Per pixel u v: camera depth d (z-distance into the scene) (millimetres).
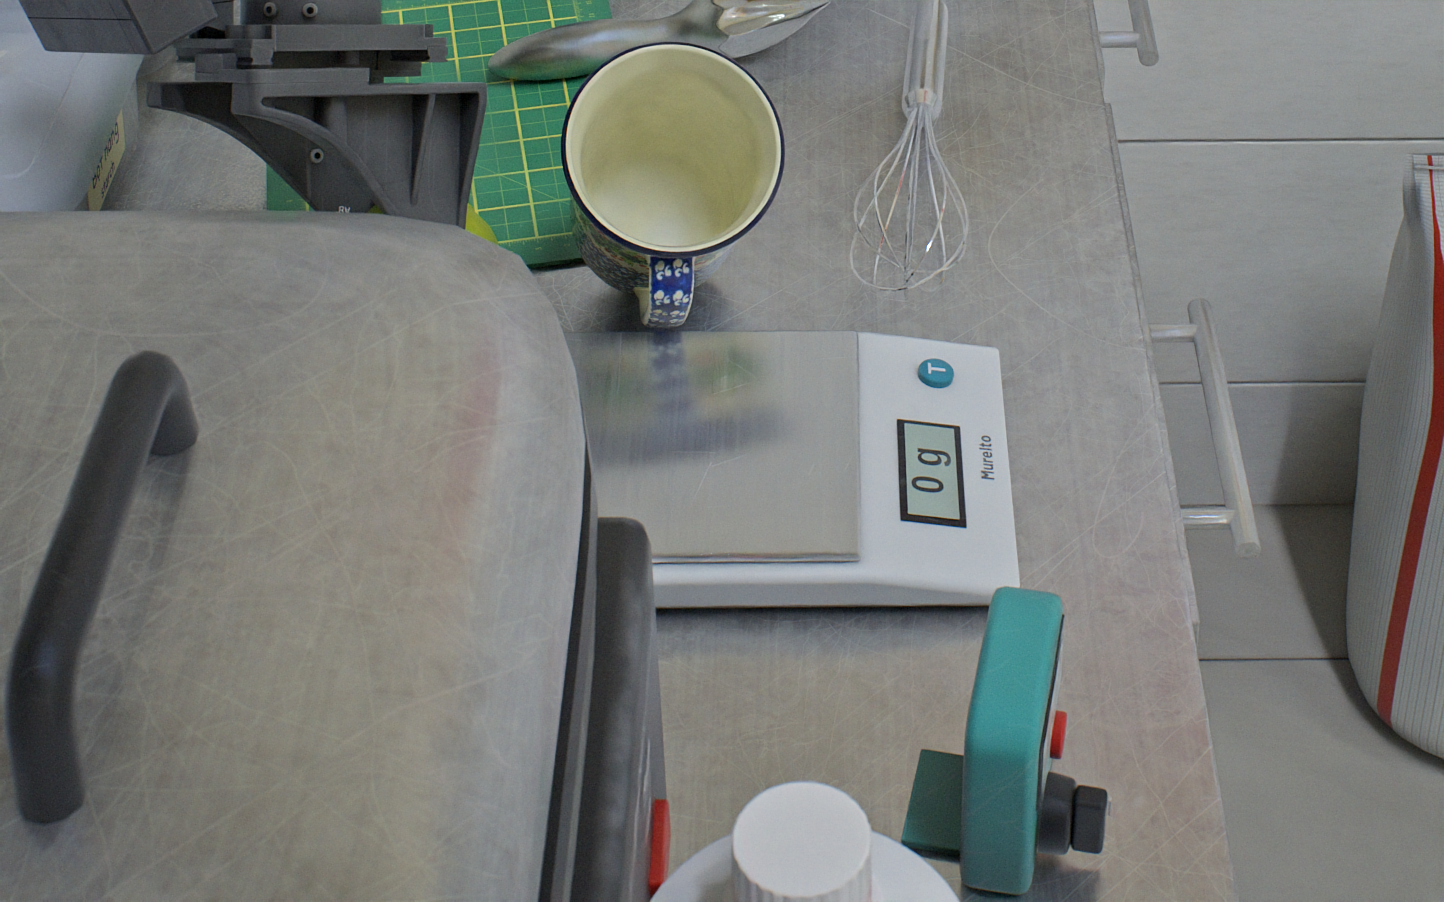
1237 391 2082
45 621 501
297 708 530
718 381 981
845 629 906
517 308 661
